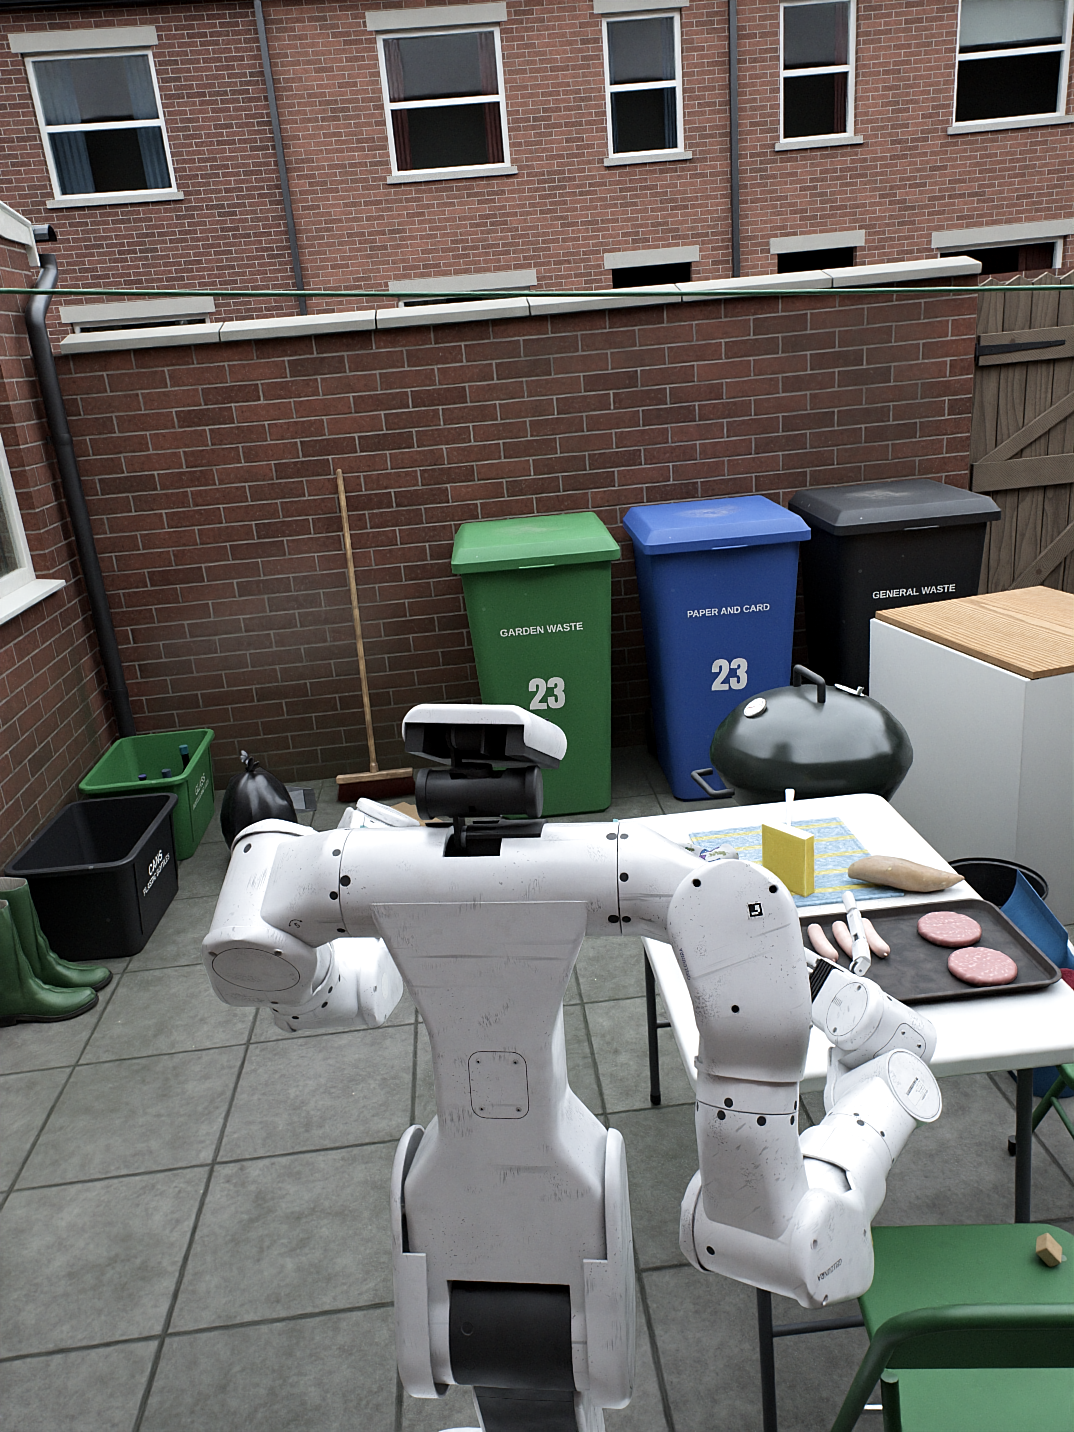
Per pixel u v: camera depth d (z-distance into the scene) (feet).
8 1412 6.411
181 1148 8.386
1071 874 10.121
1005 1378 4.474
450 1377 3.461
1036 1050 5.012
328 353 13.687
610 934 3.175
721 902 2.963
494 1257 3.382
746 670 13.014
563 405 14.104
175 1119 8.714
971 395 14.477
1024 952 5.715
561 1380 3.398
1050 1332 3.597
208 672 14.853
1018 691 9.480
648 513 13.569
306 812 14.379
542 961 3.147
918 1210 7.216
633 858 3.087
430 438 14.105
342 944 4.450
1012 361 14.704
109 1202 7.916
